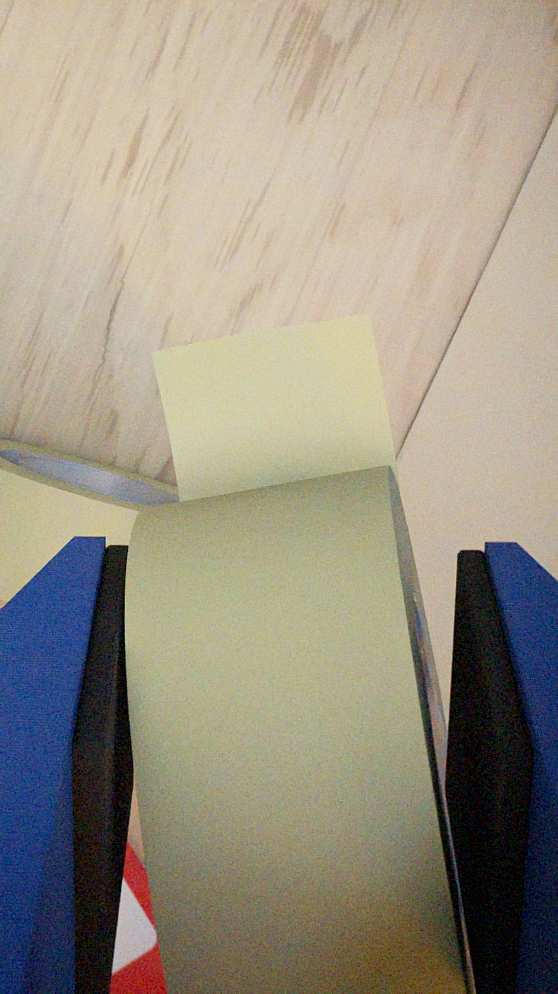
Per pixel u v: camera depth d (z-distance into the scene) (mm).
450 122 371
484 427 373
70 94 380
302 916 136
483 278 371
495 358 372
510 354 371
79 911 135
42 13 379
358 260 375
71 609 148
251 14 375
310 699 139
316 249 376
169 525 157
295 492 157
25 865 115
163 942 138
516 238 370
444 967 134
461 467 373
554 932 118
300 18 374
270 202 376
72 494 328
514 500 373
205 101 377
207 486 186
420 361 374
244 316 378
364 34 372
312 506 153
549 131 368
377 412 183
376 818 135
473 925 141
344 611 143
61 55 379
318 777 137
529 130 370
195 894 137
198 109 377
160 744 141
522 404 371
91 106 379
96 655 143
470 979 143
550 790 121
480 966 136
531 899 128
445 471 374
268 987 136
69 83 380
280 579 146
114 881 144
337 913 135
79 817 133
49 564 156
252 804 138
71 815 132
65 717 132
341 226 375
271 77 375
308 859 136
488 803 135
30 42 380
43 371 383
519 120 370
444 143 372
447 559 375
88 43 379
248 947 136
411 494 375
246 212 377
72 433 383
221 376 186
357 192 374
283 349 185
